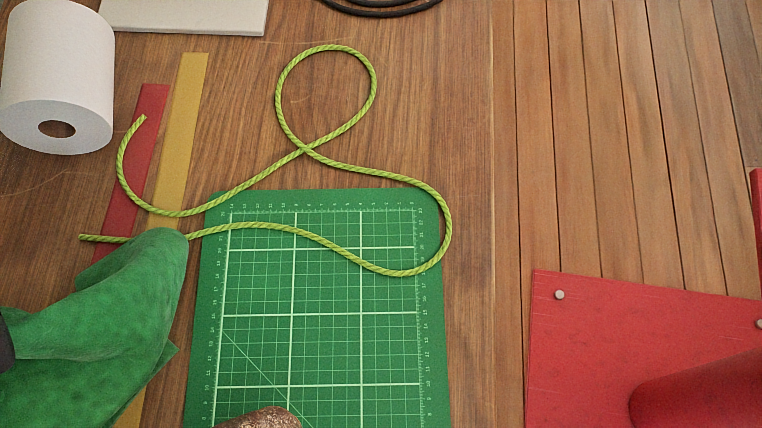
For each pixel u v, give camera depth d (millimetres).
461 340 415
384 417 393
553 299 1149
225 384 401
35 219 452
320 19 525
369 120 484
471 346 413
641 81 1359
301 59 506
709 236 1212
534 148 1293
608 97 1343
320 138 473
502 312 1153
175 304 402
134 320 361
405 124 483
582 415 1067
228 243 441
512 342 1131
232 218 448
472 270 434
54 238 446
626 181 1261
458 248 441
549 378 1092
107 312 347
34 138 444
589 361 1104
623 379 1091
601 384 1087
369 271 432
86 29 445
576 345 1115
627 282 1162
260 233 443
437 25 521
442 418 392
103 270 426
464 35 517
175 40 516
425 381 401
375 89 491
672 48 1395
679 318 1134
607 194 1250
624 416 1066
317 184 462
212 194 456
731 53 1388
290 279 430
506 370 1111
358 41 515
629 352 1110
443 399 397
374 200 454
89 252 441
